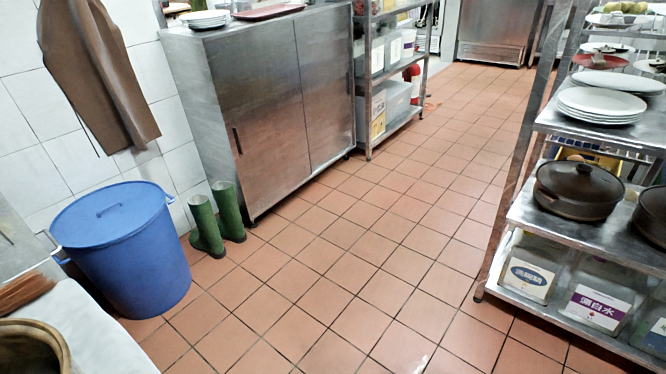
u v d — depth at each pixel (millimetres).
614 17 1342
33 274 582
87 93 1379
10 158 1268
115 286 1370
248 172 1760
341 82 2152
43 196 1387
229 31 1412
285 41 1672
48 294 594
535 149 1431
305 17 1746
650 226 1042
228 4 1683
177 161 1800
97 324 534
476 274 1620
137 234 1293
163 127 1682
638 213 1090
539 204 1240
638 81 1110
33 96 1262
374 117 2416
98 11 1266
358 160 2528
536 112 976
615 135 896
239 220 1822
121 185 1537
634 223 1106
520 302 1349
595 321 1216
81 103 1376
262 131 1744
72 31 1271
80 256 1256
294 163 2022
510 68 3978
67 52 1287
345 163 2506
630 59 2046
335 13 1908
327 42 1934
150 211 1366
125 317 1538
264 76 1641
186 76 1550
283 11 1607
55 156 1375
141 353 510
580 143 2064
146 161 1672
